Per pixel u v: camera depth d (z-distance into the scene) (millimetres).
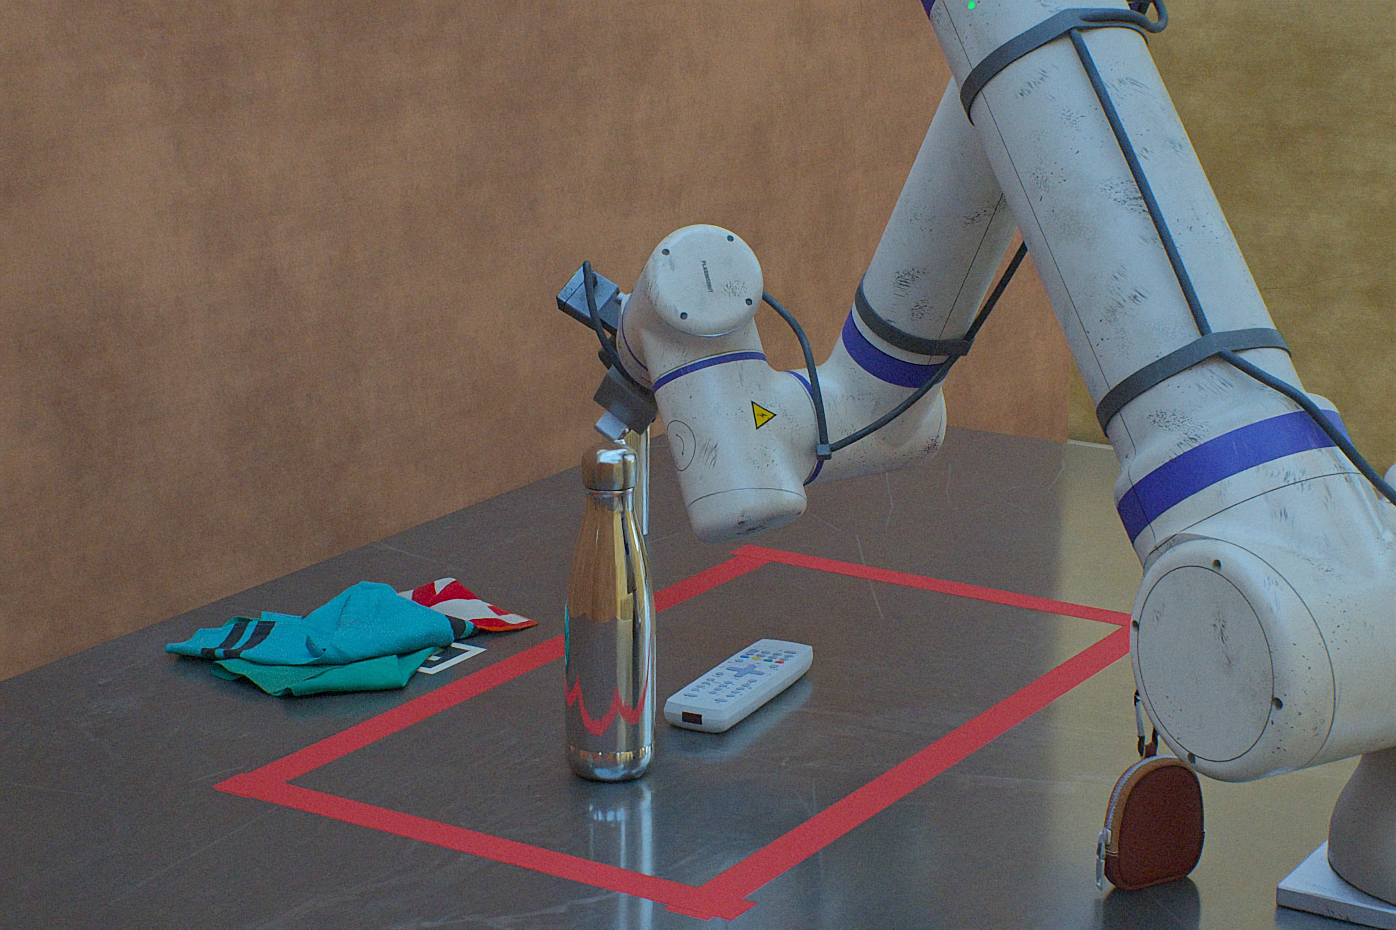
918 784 2179
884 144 3790
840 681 2414
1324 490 1805
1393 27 6396
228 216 2661
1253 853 2050
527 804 2135
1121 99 1910
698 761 2226
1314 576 1770
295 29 2709
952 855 2043
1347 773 2208
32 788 2163
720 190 3436
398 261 2898
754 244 3525
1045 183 1912
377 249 2865
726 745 2261
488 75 2990
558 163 3126
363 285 2853
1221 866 2026
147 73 2541
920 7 3826
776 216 3563
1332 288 6599
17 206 2424
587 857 2036
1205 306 1858
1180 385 1844
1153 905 1958
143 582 2628
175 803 2134
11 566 2477
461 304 3003
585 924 1922
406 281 2914
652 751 2189
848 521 2901
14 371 2448
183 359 2634
